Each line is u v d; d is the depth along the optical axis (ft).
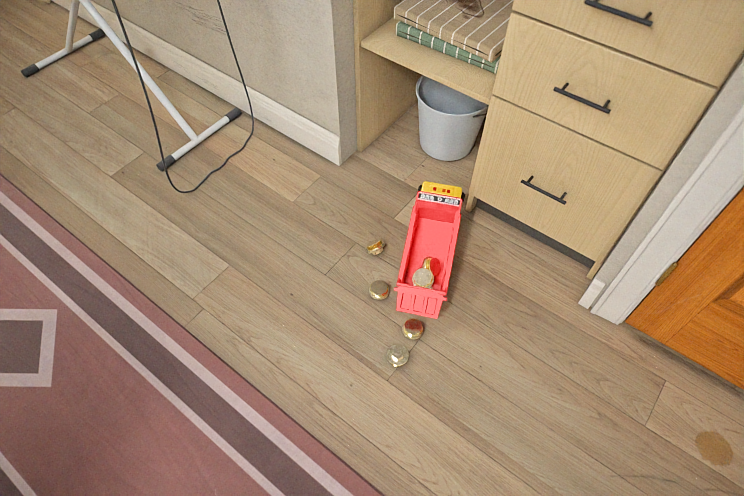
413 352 4.588
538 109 4.021
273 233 5.360
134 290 4.948
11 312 4.817
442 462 4.053
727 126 2.980
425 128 5.680
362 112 5.589
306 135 5.923
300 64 5.186
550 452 4.092
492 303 4.871
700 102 3.231
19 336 4.674
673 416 4.253
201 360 4.533
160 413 4.266
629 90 3.466
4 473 4.002
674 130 3.454
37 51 7.219
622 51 3.361
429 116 5.461
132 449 4.101
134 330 4.704
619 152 3.839
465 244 5.268
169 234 5.358
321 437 4.167
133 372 4.472
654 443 4.129
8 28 7.549
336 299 4.903
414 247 4.810
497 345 4.624
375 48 4.822
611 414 4.264
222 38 5.766
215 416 4.249
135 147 6.104
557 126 4.016
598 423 4.222
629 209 4.108
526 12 3.557
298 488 3.931
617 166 3.915
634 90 3.444
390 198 5.629
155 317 4.780
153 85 5.798
